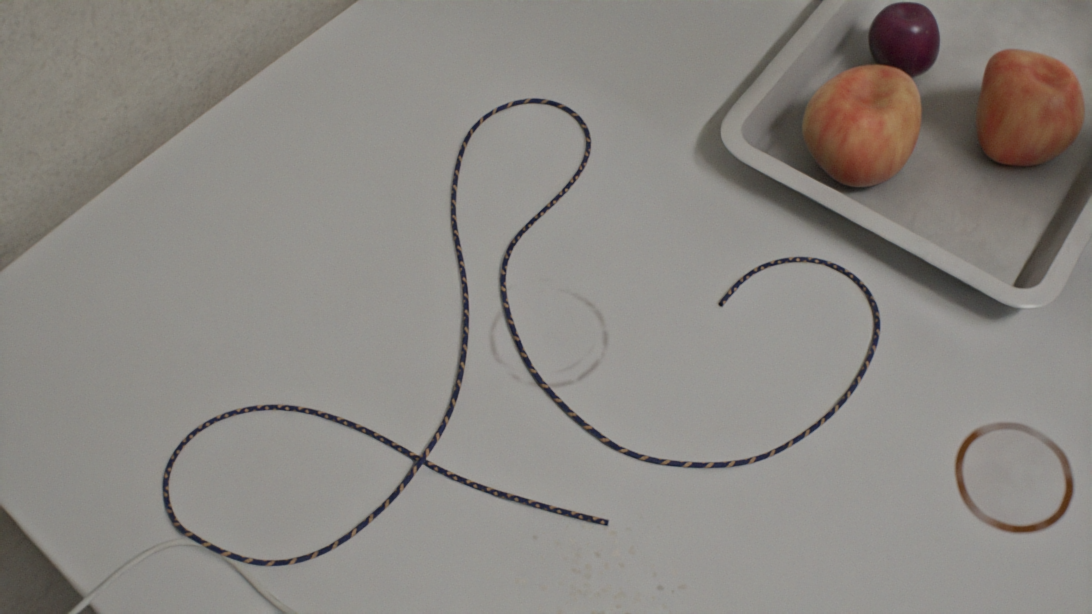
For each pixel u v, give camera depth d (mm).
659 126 810
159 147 843
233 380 712
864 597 641
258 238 765
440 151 800
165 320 734
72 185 799
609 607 640
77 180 800
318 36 856
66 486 677
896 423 694
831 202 738
